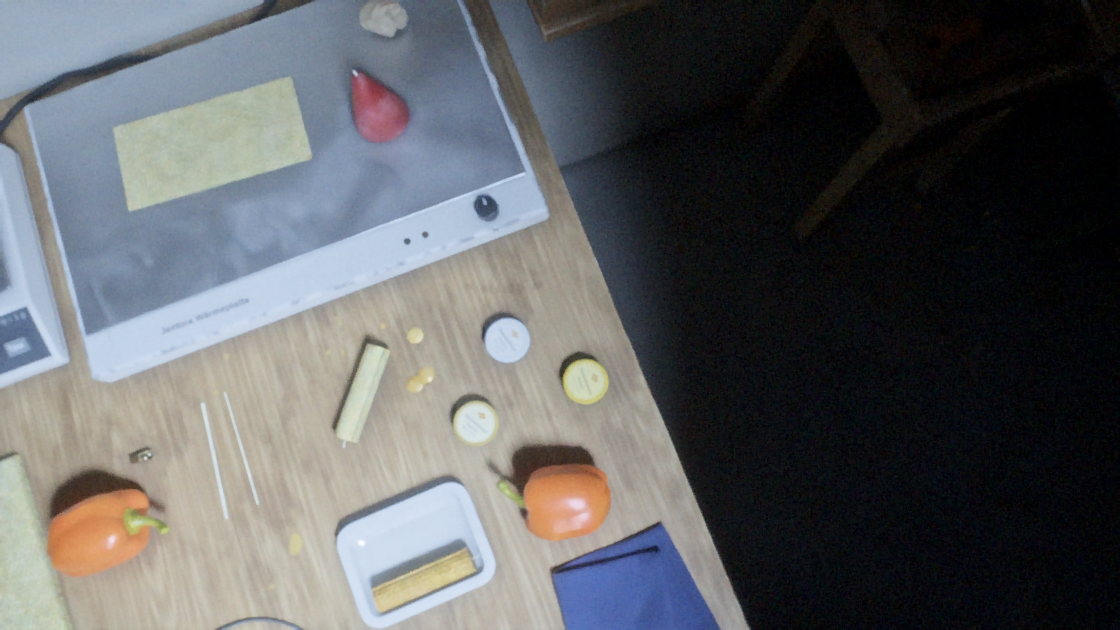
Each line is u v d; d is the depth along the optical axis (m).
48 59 0.848
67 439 0.795
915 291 1.657
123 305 0.776
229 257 0.782
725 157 1.731
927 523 1.561
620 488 0.768
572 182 1.730
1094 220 1.465
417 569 0.735
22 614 0.751
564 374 0.793
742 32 1.425
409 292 0.815
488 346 0.782
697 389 1.629
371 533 0.762
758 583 1.548
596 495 0.704
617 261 1.691
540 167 0.839
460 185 0.790
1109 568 1.533
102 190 0.801
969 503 1.566
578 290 0.810
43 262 0.823
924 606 1.530
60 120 0.819
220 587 0.761
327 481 0.779
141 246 0.787
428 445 0.783
